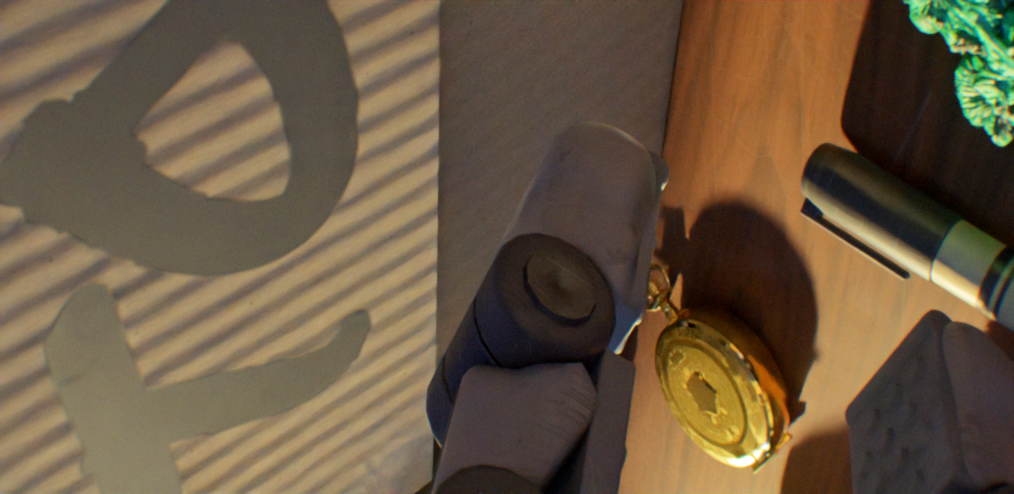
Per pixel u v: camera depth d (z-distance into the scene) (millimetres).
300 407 298
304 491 317
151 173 232
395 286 298
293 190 258
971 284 314
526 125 334
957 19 274
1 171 212
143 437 266
